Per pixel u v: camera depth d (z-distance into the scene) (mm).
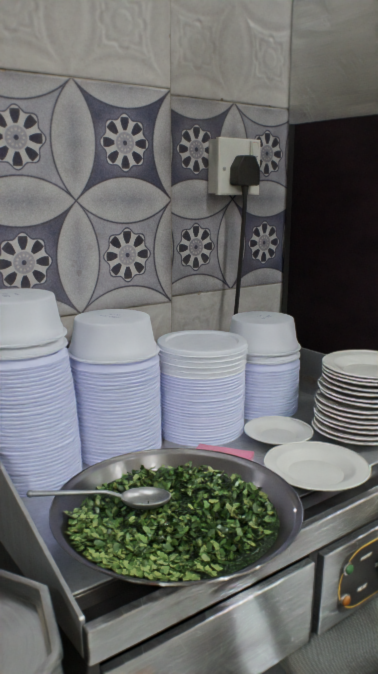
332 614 639
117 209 775
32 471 622
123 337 669
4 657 389
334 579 625
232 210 944
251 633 557
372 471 702
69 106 705
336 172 907
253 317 859
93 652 439
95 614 474
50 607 419
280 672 638
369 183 861
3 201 682
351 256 909
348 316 932
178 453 691
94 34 705
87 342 672
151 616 468
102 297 789
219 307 971
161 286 843
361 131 858
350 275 916
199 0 826
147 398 699
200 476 644
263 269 1013
